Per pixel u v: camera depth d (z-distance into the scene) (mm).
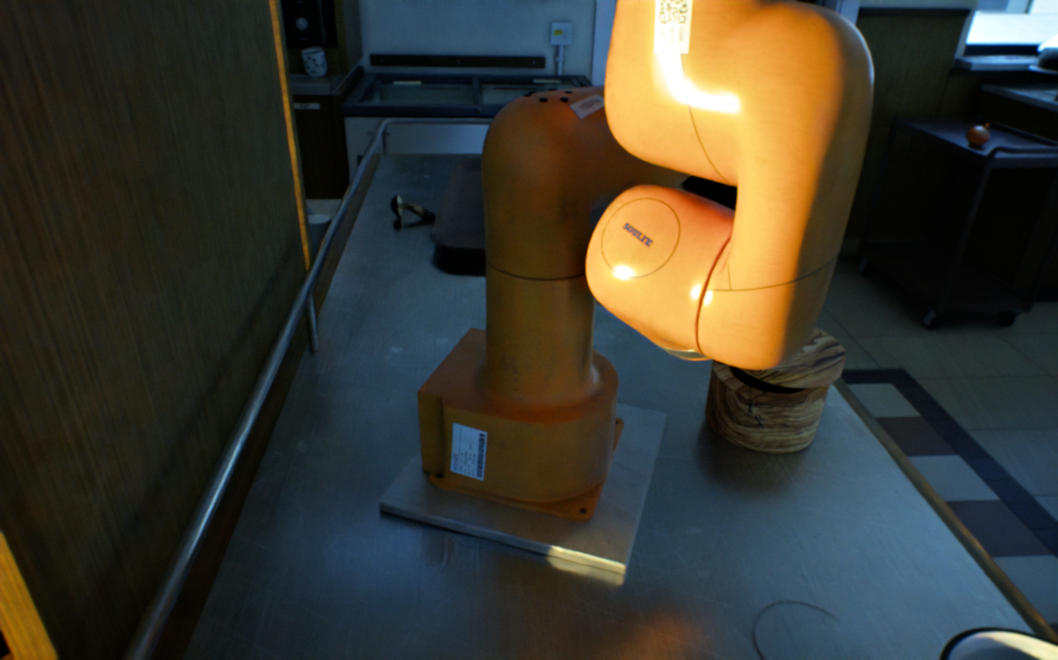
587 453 521
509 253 464
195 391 527
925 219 3546
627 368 720
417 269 916
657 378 705
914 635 450
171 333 487
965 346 2831
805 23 289
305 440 604
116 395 411
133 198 436
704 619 456
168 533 477
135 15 443
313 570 482
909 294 3241
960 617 463
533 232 449
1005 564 1833
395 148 2498
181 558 392
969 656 361
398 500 530
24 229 331
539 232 448
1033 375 2652
